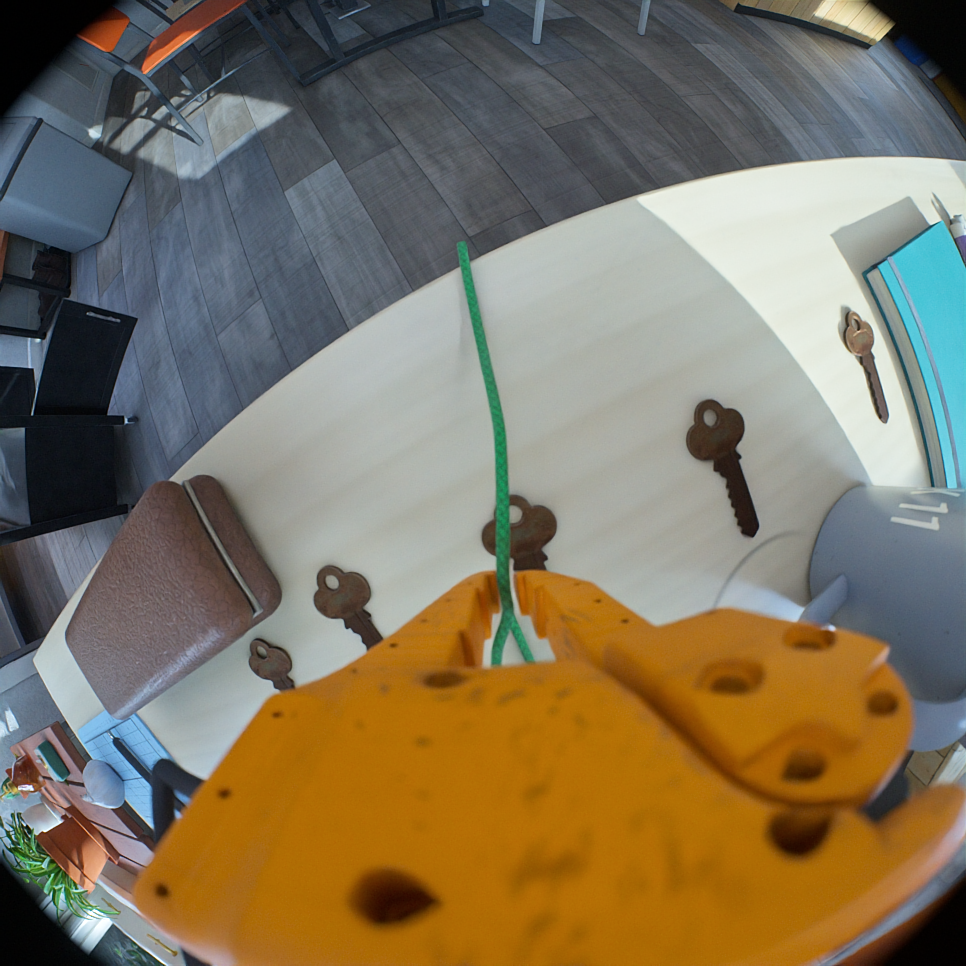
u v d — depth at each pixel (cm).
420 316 12.0
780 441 11.9
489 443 12.4
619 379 12.0
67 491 63.0
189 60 65.2
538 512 12.4
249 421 12.7
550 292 11.7
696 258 11.2
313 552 13.2
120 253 82.0
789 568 12.5
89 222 67.4
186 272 82.9
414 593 13.2
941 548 5.7
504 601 9.5
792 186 10.2
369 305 83.0
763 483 12.2
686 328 11.6
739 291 11.3
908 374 10.8
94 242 78.7
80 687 16.2
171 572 9.4
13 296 65.8
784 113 64.9
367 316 83.4
